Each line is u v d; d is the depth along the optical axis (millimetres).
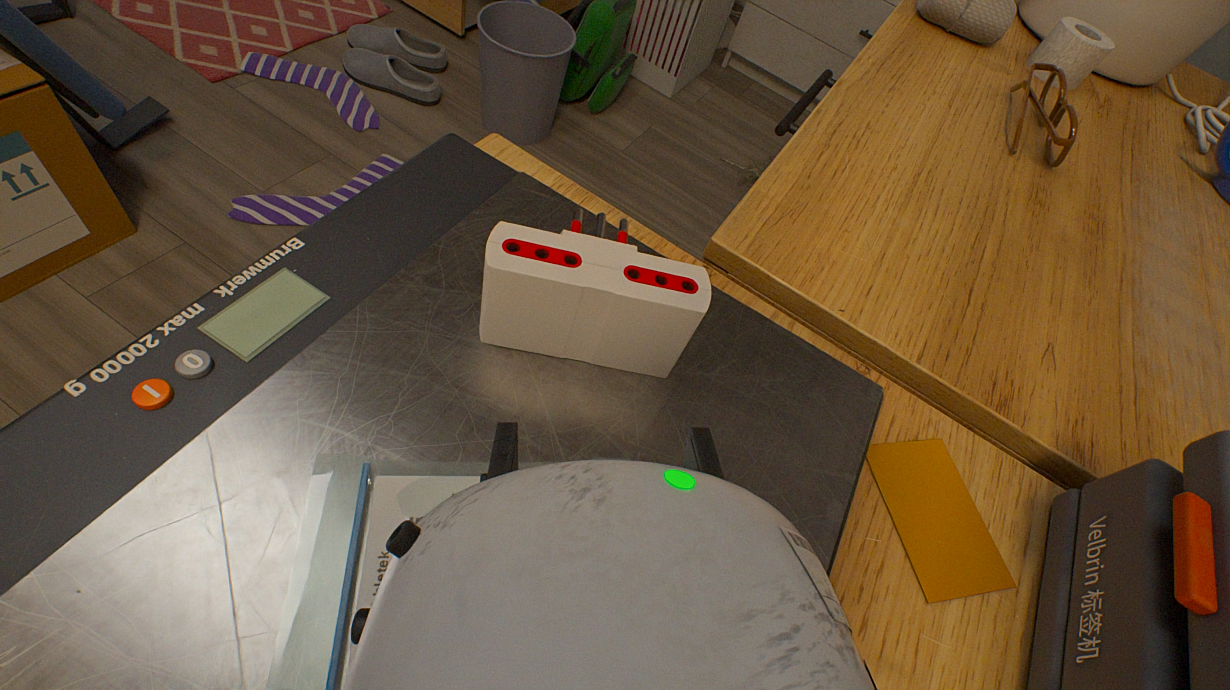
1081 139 529
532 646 65
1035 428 310
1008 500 279
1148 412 340
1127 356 365
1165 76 684
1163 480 233
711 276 316
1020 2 677
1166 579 206
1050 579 248
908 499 264
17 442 166
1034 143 502
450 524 85
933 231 391
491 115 1509
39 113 899
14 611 142
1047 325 363
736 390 232
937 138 465
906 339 325
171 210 1192
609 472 90
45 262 1031
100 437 171
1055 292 385
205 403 184
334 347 201
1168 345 382
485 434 196
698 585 73
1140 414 337
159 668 142
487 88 1455
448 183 263
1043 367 340
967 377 320
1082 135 535
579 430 206
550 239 194
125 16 1471
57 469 164
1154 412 341
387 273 228
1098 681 199
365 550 160
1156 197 500
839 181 397
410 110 1538
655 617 68
